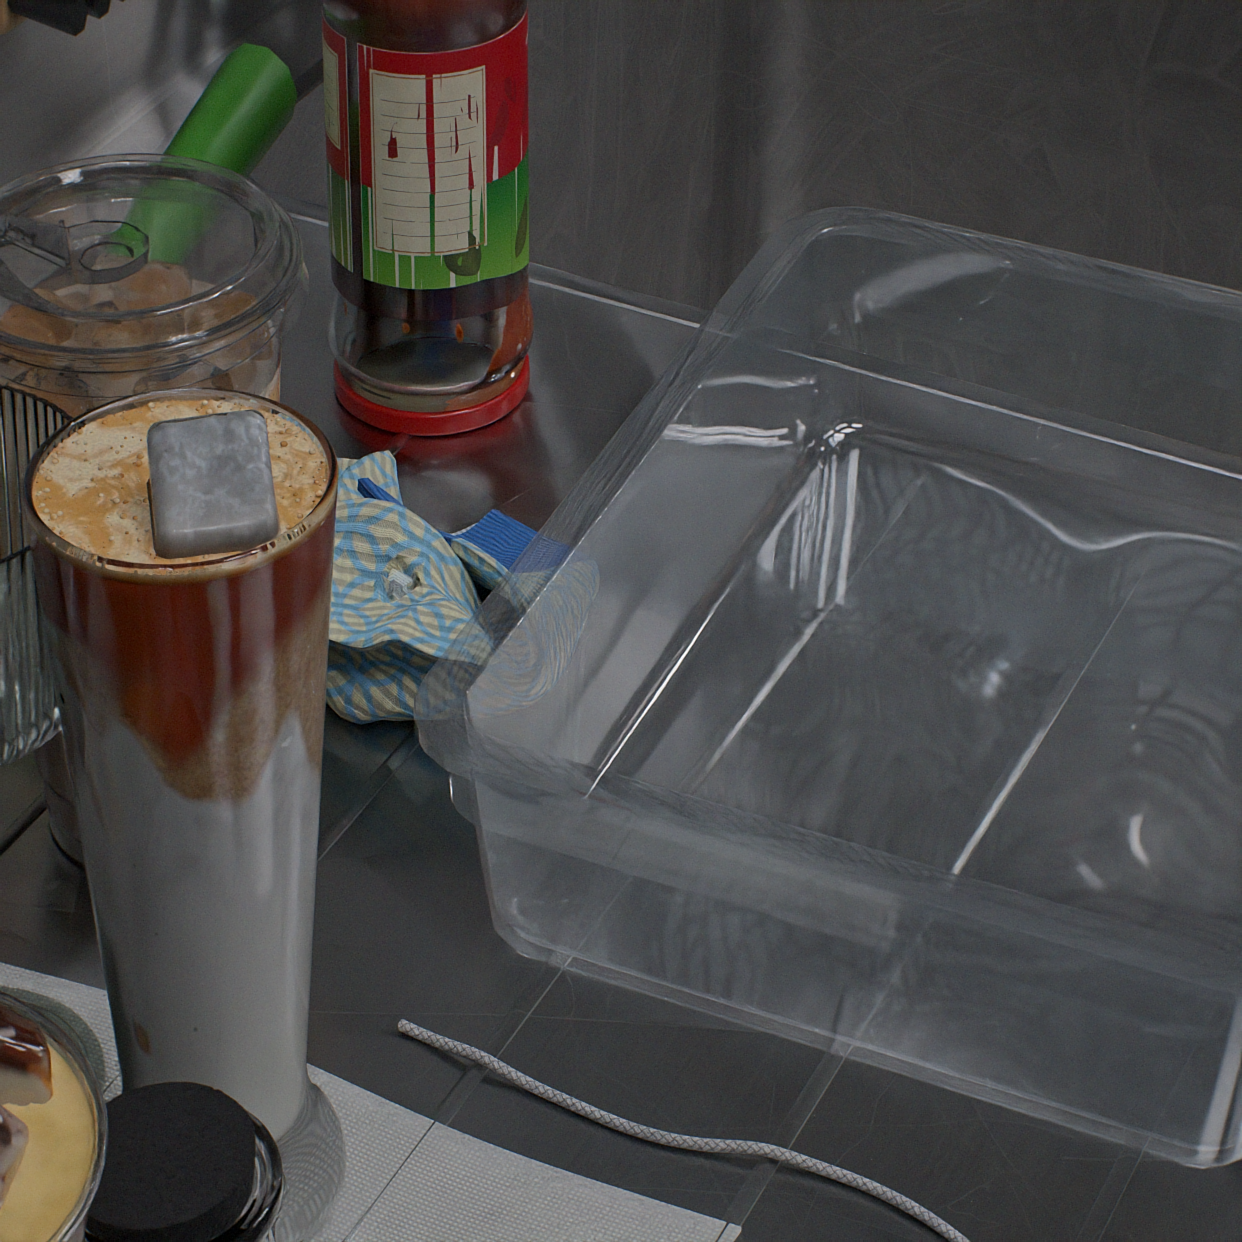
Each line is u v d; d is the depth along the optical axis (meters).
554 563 1.099
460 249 1.159
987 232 1.814
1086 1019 0.944
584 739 1.047
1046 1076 0.925
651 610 1.103
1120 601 1.107
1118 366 1.808
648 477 1.167
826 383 1.219
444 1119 0.909
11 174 1.283
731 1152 0.898
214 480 0.779
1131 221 1.772
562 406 1.205
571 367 1.227
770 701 1.063
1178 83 1.731
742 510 1.151
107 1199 0.758
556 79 1.618
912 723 1.055
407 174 1.145
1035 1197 0.887
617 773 1.033
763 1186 0.889
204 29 1.388
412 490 1.160
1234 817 1.017
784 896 0.986
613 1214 0.879
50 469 0.803
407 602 1.039
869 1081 0.923
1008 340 1.833
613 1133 0.906
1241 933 0.971
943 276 1.837
